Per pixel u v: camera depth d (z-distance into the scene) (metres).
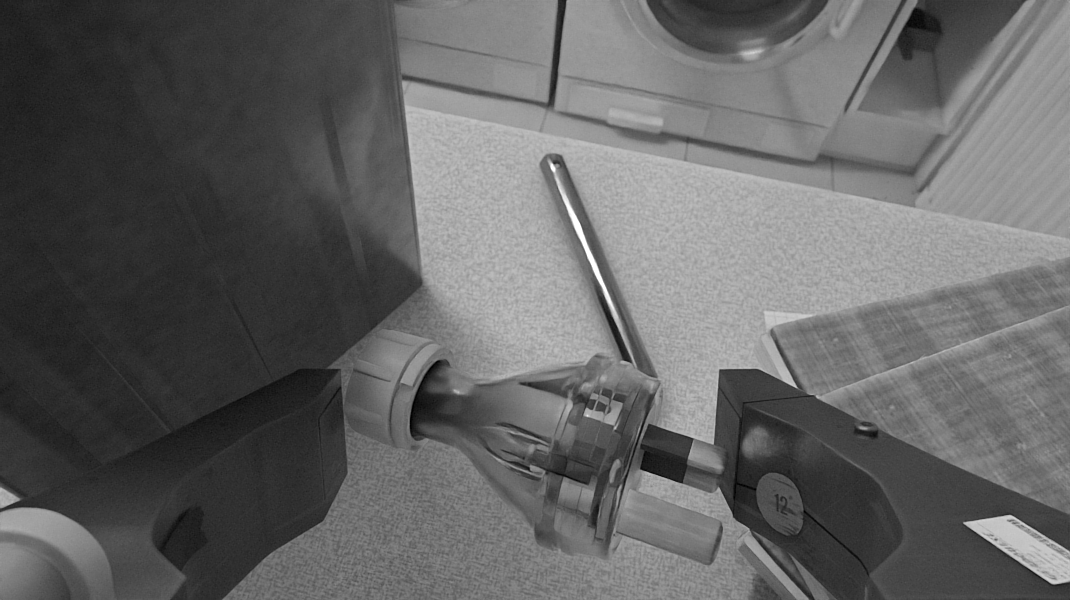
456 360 0.292
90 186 0.158
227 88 0.171
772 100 1.510
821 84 1.456
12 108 0.136
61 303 0.169
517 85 1.645
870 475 0.112
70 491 0.106
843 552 0.120
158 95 0.158
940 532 0.097
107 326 0.184
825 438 0.125
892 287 0.329
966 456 0.191
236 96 0.175
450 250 0.323
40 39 0.132
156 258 0.184
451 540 0.252
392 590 0.241
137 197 0.169
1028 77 1.103
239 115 0.179
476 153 0.359
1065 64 1.022
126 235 0.173
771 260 0.333
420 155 0.355
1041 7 1.253
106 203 0.163
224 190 0.189
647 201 0.349
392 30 0.206
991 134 1.179
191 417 0.234
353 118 0.213
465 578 0.245
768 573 0.231
